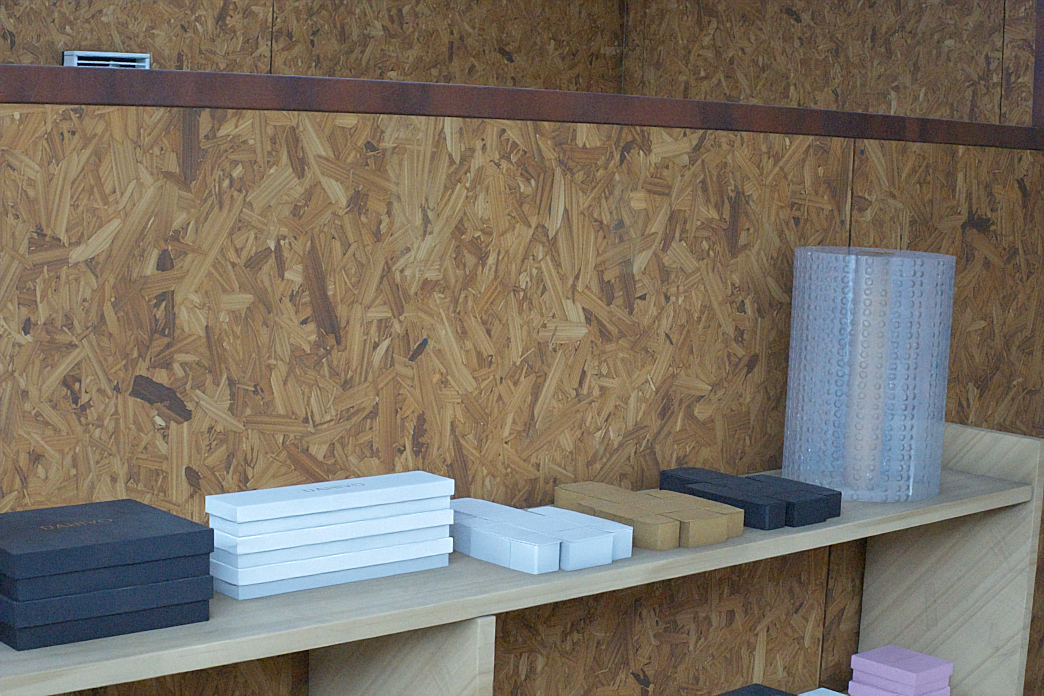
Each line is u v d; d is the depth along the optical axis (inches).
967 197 84.46
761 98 186.04
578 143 66.56
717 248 72.54
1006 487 73.96
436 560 56.80
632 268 69.32
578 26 195.57
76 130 52.41
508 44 189.01
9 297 51.57
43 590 45.56
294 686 60.57
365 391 61.18
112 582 47.03
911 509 68.80
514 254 65.07
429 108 61.45
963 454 77.42
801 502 64.90
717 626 75.52
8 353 51.77
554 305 66.74
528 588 55.01
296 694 60.67
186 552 48.48
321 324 59.57
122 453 54.90
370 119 59.89
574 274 67.25
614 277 68.71
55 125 51.90
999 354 88.04
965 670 77.82
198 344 56.35
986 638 76.91
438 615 52.62
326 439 60.29
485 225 63.96
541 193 65.61
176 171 55.00
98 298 53.66
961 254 84.65
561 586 55.98
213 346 56.75
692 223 71.34
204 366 56.61
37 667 44.00
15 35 150.24
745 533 63.63
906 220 81.23
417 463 63.15
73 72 51.98
